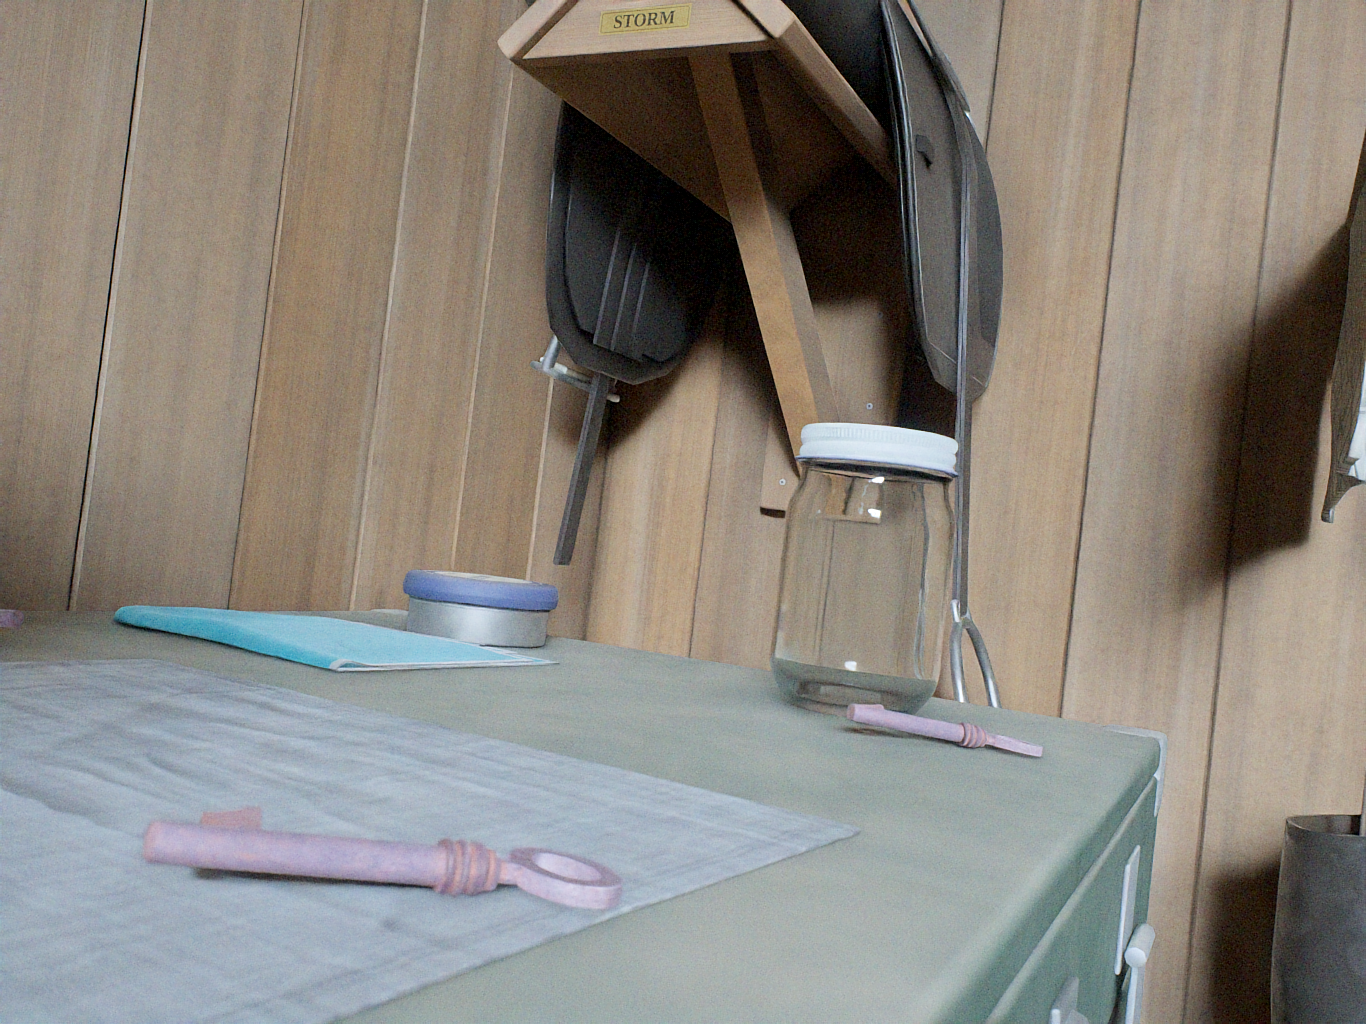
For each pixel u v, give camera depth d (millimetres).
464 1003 175
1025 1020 278
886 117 1073
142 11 856
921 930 236
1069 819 369
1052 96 1301
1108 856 420
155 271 883
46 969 168
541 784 324
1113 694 1230
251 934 190
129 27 848
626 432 1487
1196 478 1213
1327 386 1170
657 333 1308
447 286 1187
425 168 1142
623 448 1487
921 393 1335
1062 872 316
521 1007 176
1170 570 1216
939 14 1360
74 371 833
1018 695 1268
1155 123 1255
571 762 360
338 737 355
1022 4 1323
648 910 228
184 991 166
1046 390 1280
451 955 191
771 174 1090
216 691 413
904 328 1329
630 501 1478
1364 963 857
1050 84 1303
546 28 932
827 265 1359
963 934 237
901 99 959
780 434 1367
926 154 992
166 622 561
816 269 1364
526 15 932
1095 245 1271
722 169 1074
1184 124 1244
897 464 541
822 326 1356
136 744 316
